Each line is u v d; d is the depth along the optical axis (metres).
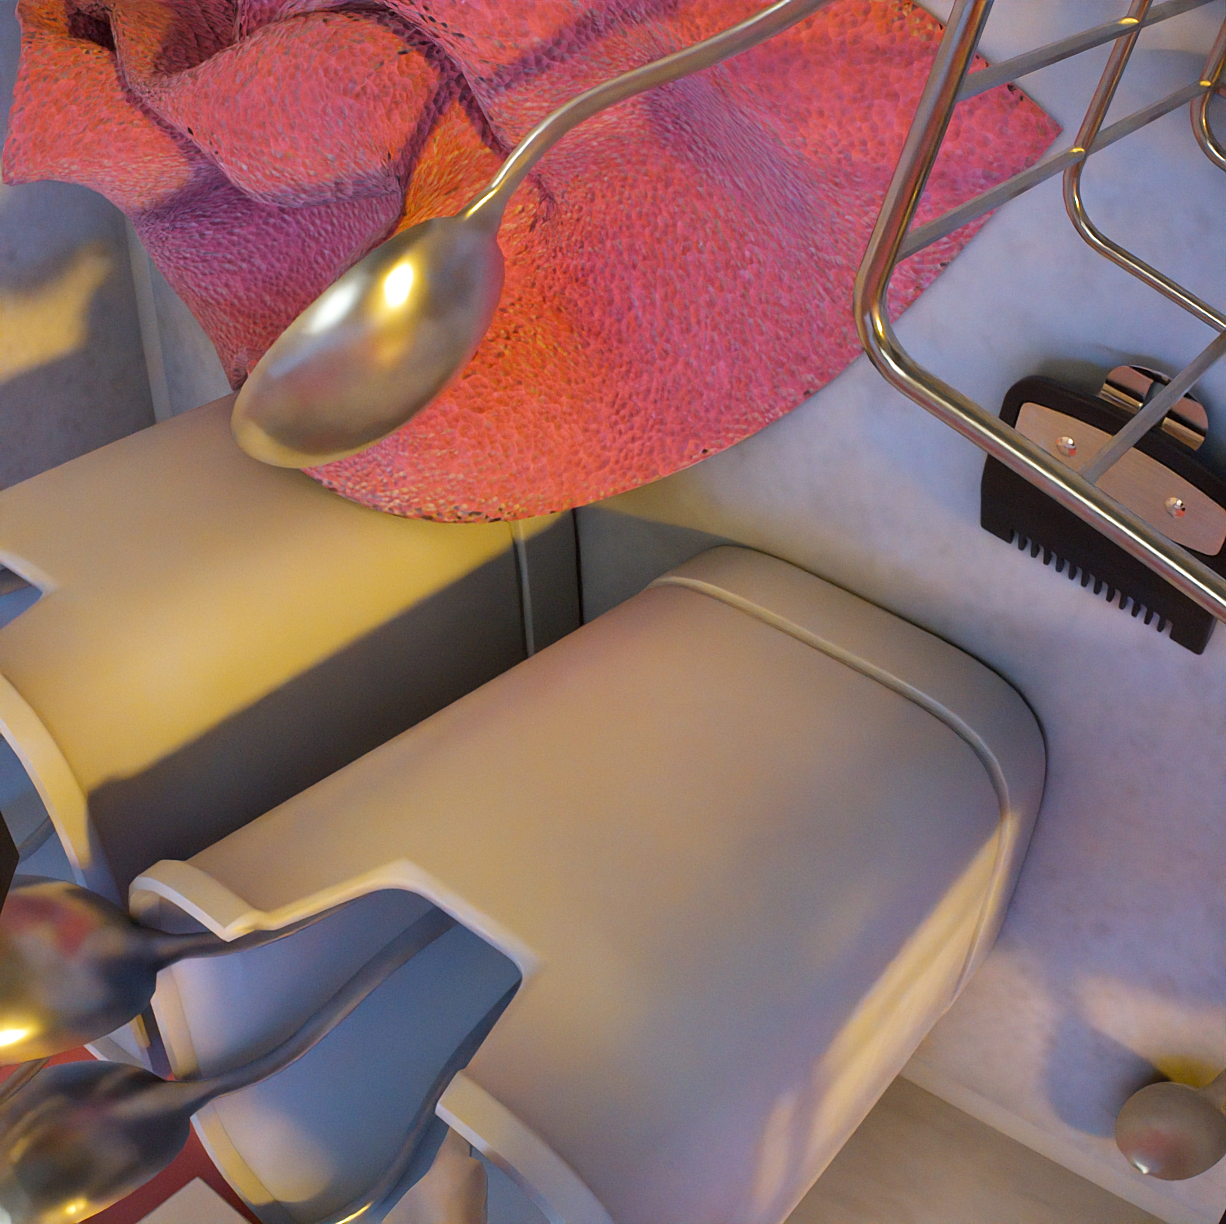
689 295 0.310
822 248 0.279
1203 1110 0.317
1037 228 0.253
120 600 0.293
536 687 0.291
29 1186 0.255
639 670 0.295
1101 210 0.243
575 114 0.242
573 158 0.298
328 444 0.262
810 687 0.294
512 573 0.356
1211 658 0.269
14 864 0.081
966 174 0.252
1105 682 0.288
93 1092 0.273
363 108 0.268
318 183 0.284
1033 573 0.289
